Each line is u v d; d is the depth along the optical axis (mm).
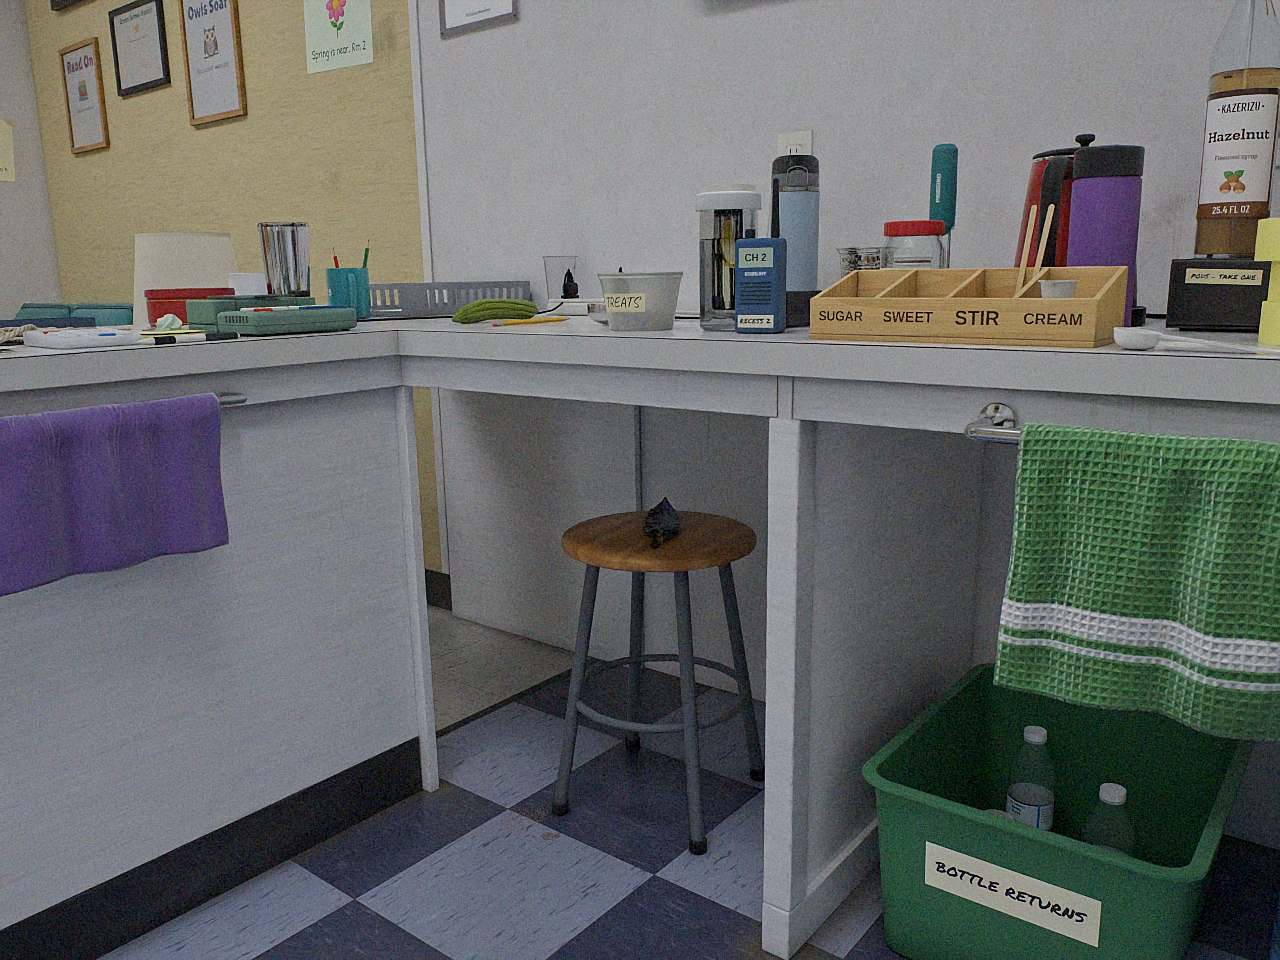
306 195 2680
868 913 1343
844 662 1300
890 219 1671
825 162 1726
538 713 1981
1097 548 838
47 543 1086
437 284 1984
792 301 1328
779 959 1257
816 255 1610
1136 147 1027
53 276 3737
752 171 1818
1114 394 879
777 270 1184
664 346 1181
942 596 1560
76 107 3408
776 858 1235
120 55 3158
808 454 1133
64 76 3415
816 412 1092
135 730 1284
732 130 1829
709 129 1859
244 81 2767
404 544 1601
